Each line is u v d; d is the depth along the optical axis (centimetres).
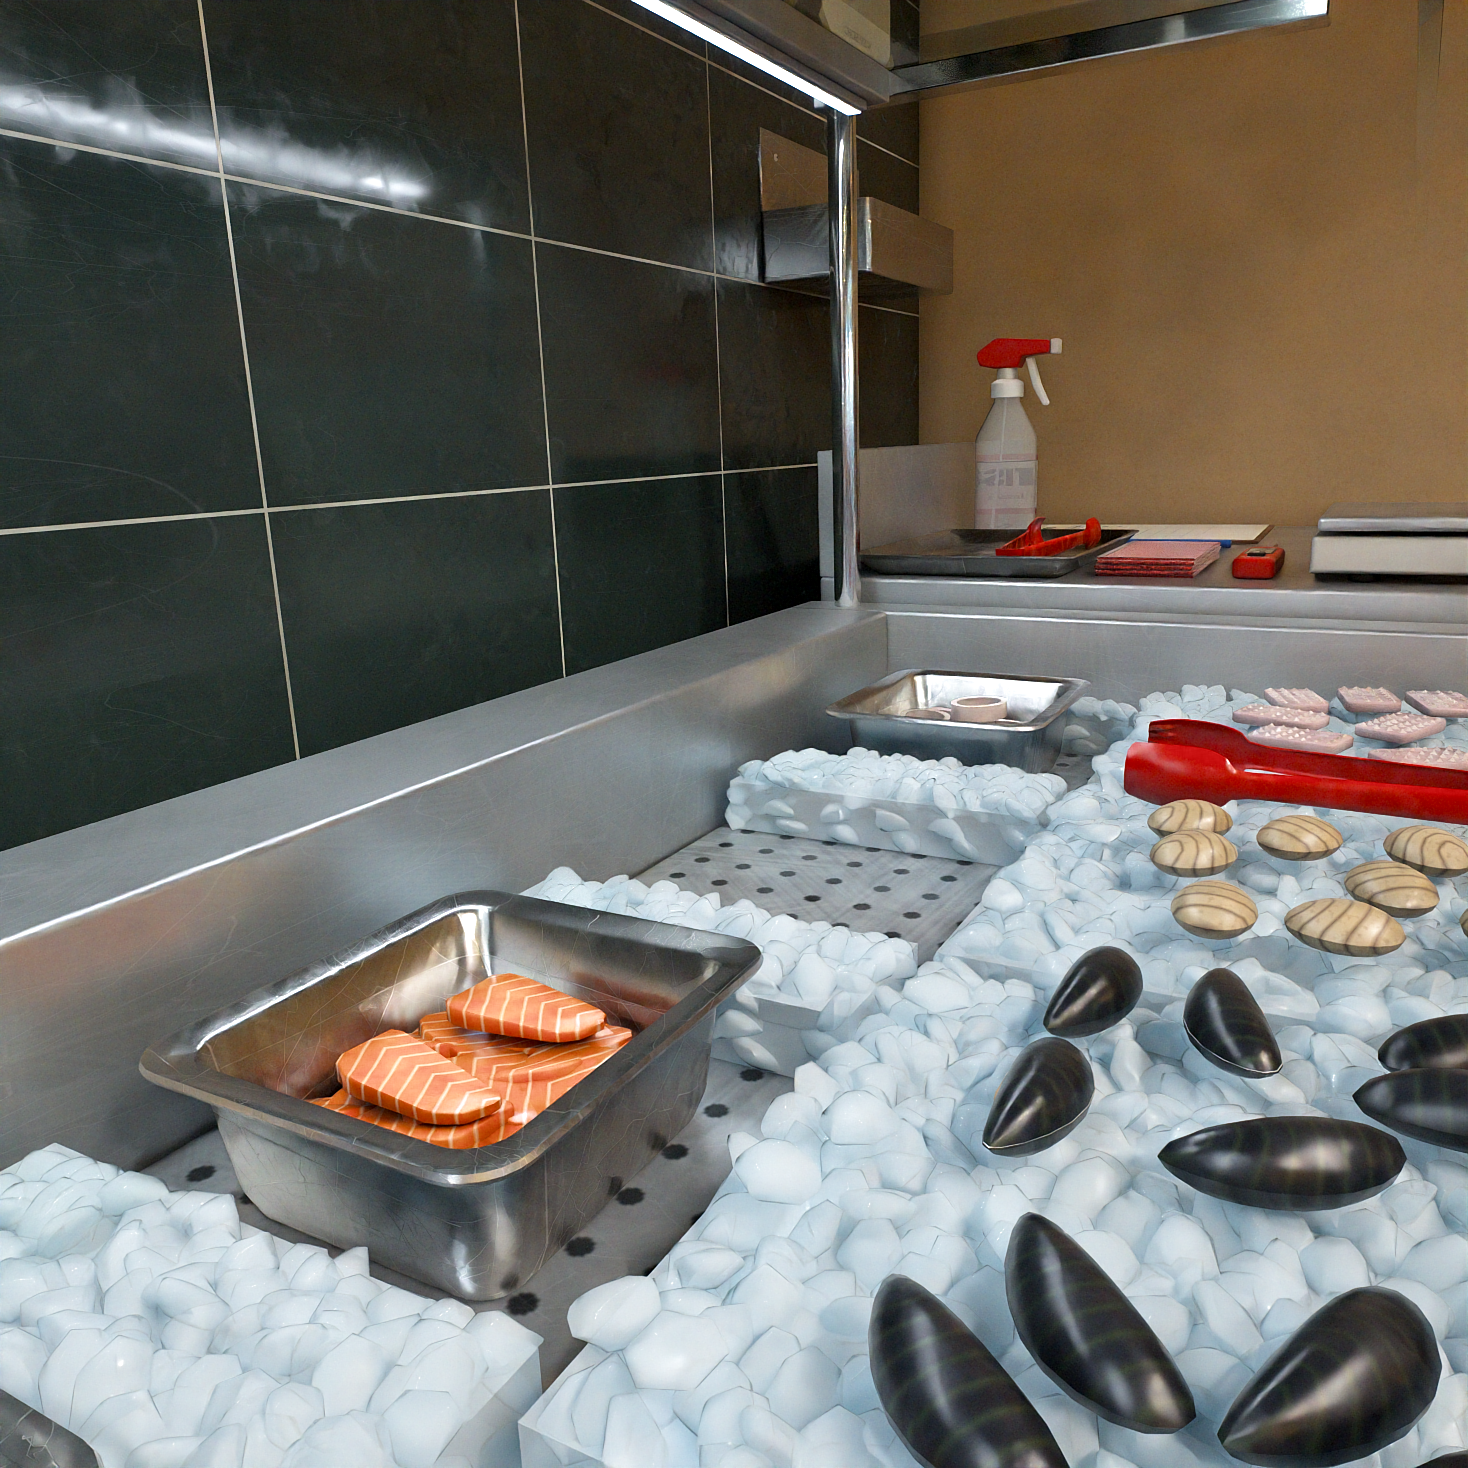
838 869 72.4
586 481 106.1
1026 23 156.9
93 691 67.3
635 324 110.6
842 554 107.6
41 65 61.8
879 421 163.3
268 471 76.4
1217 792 60.2
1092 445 165.1
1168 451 160.5
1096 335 161.6
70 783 66.6
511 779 61.5
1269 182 147.6
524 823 62.8
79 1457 23.6
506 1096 41.7
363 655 84.8
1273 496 155.5
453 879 58.3
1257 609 96.9
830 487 112.8
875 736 85.4
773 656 86.6
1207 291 153.8
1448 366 143.0
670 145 113.1
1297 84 143.9
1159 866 52.3
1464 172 137.9
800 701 91.2
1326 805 58.6
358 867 52.7
